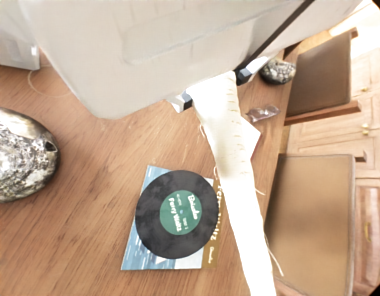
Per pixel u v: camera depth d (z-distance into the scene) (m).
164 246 0.289
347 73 0.526
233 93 0.140
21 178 0.204
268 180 0.447
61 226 0.242
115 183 0.285
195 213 0.327
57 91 0.274
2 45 0.213
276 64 0.520
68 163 0.261
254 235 0.102
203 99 0.139
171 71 0.088
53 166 0.225
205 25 0.075
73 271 0.238
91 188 0.268
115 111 0.095
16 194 0.205
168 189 0.313
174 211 0.309
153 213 0.292
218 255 0.340
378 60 1.375
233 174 0.116
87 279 0.243
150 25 0.063
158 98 0.104
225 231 0.359
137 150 0.312
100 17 0.051
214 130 0.132
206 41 0.080
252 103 0.482
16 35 0.056
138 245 0.274
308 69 0.654
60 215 0.244
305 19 0.103
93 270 0.248
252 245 0.101
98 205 0.267
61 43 0.052
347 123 1.318
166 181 0.314
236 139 0.126
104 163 0.283
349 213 0.366
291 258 0.392
